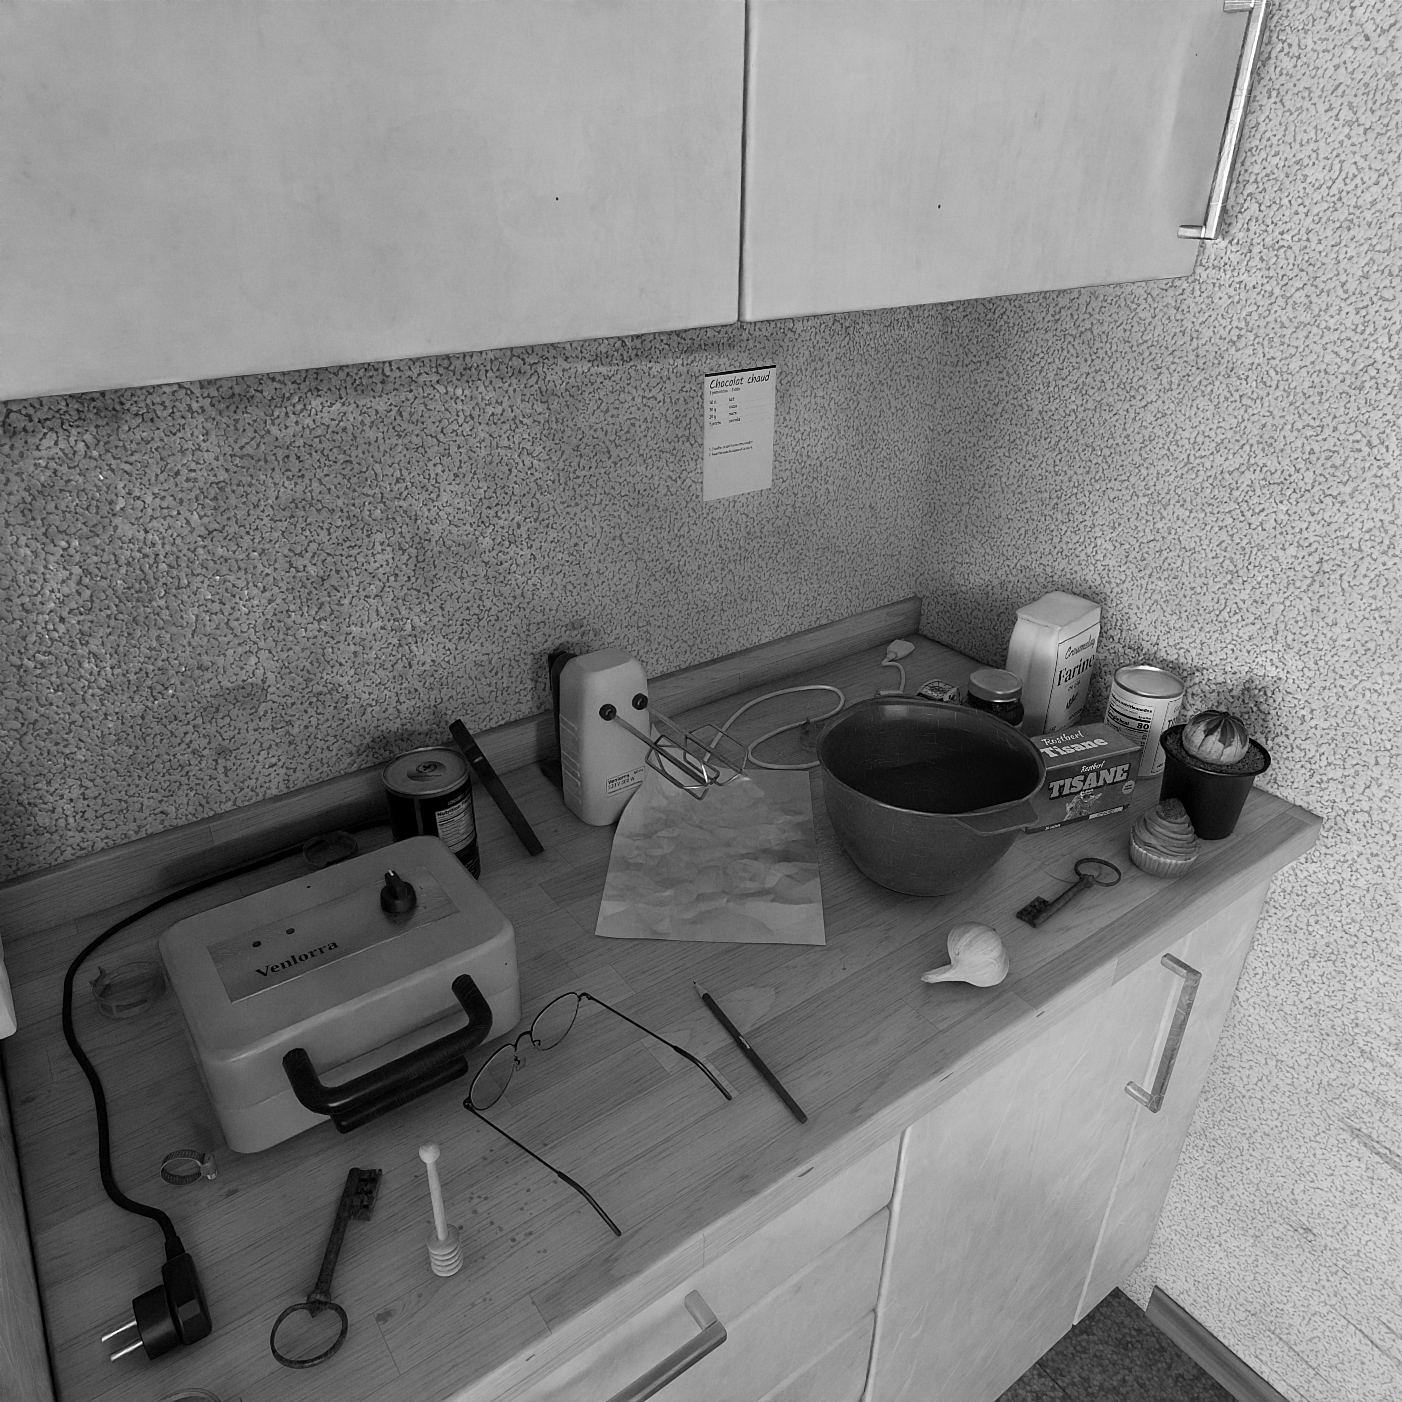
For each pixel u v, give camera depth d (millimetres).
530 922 957
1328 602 1052
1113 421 1192
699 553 1253
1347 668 1054
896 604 1492
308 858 1037
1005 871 1027
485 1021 739
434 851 879
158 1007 860
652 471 1166
